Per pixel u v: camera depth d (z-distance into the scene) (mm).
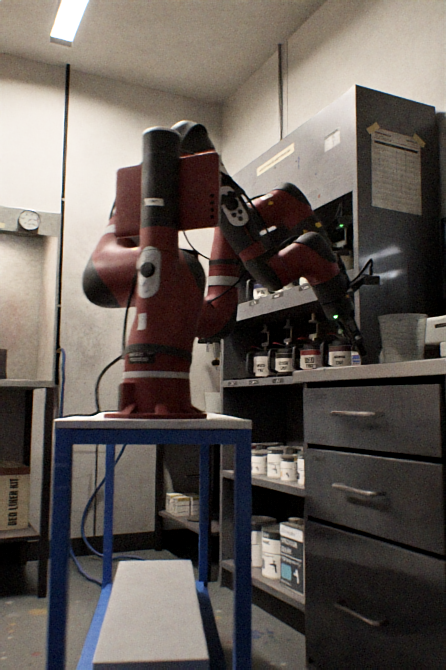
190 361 1255
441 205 2210
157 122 3789
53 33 3160
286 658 2008
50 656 1057
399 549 1397
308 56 3081
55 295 2760
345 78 2785
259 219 1673
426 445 1339
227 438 1130
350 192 2083
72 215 3502
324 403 1691
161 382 1205
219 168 1293
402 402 1414
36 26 3179
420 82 2344
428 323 1810
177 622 1421
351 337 1571
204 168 1298
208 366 3773
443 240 2056
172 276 1262
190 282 1284
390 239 2082
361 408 1546
